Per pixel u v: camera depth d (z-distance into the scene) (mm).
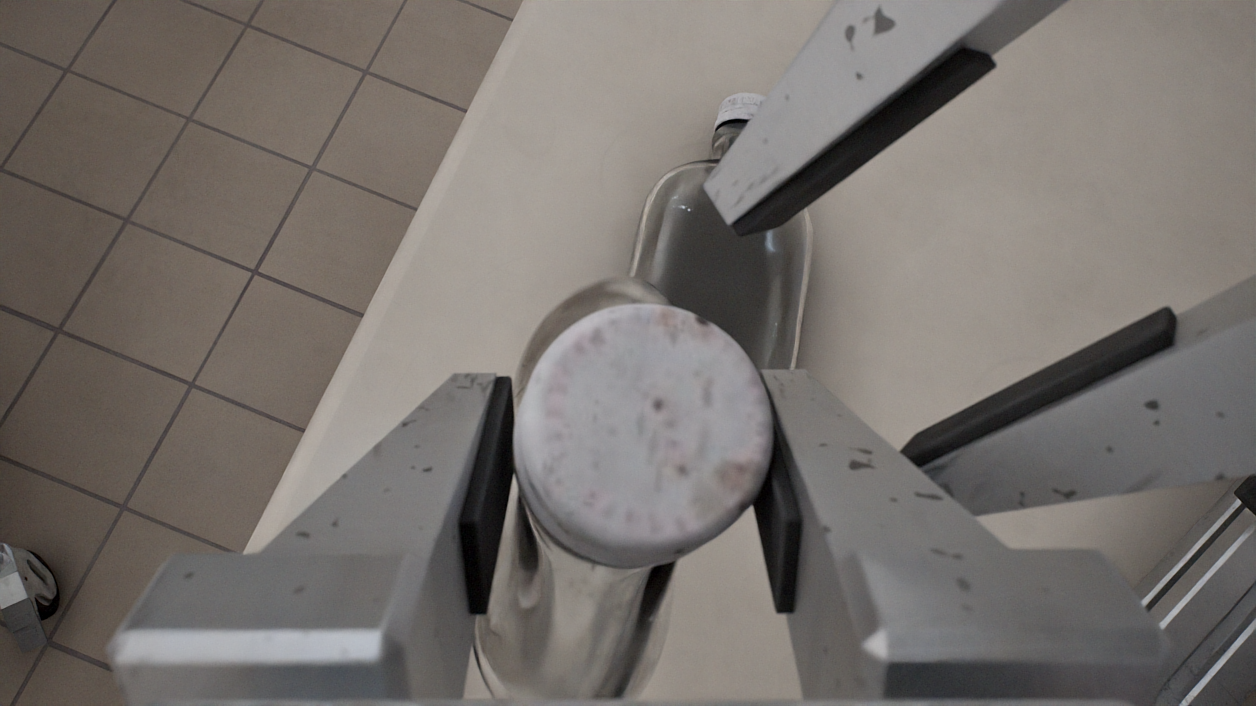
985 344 423
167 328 1308
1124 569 398
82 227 1340
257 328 1318
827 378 412
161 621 67
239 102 1418
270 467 1264
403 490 91
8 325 1291
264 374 1300
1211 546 376
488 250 417
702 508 95
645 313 100
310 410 1291
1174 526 406
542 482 94
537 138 435
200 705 58
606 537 93
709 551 386
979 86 463
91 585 1203
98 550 1216
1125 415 88
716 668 373
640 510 94
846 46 95
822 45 96
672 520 94
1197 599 355
